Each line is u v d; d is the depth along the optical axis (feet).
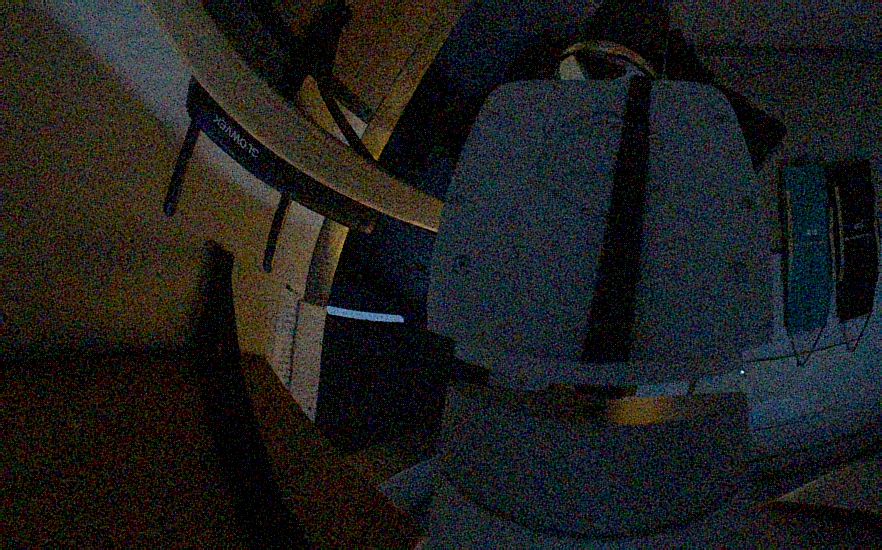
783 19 5.147
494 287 0.167
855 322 1.983
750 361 2.101
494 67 8.216
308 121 0.265
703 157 0.282
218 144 0.211
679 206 0.233
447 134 0.388
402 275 7.001
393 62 1.407
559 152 0.291
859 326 1.897
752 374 1.913
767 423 1.110
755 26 5.405
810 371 1.650
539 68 0.510
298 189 0.386
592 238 0.207
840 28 5.001
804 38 5.376
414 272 7.152
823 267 2.714
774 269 3.027
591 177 0.265
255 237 0.416
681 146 0.295
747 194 0.243
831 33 5.139
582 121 0.327
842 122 4.331
